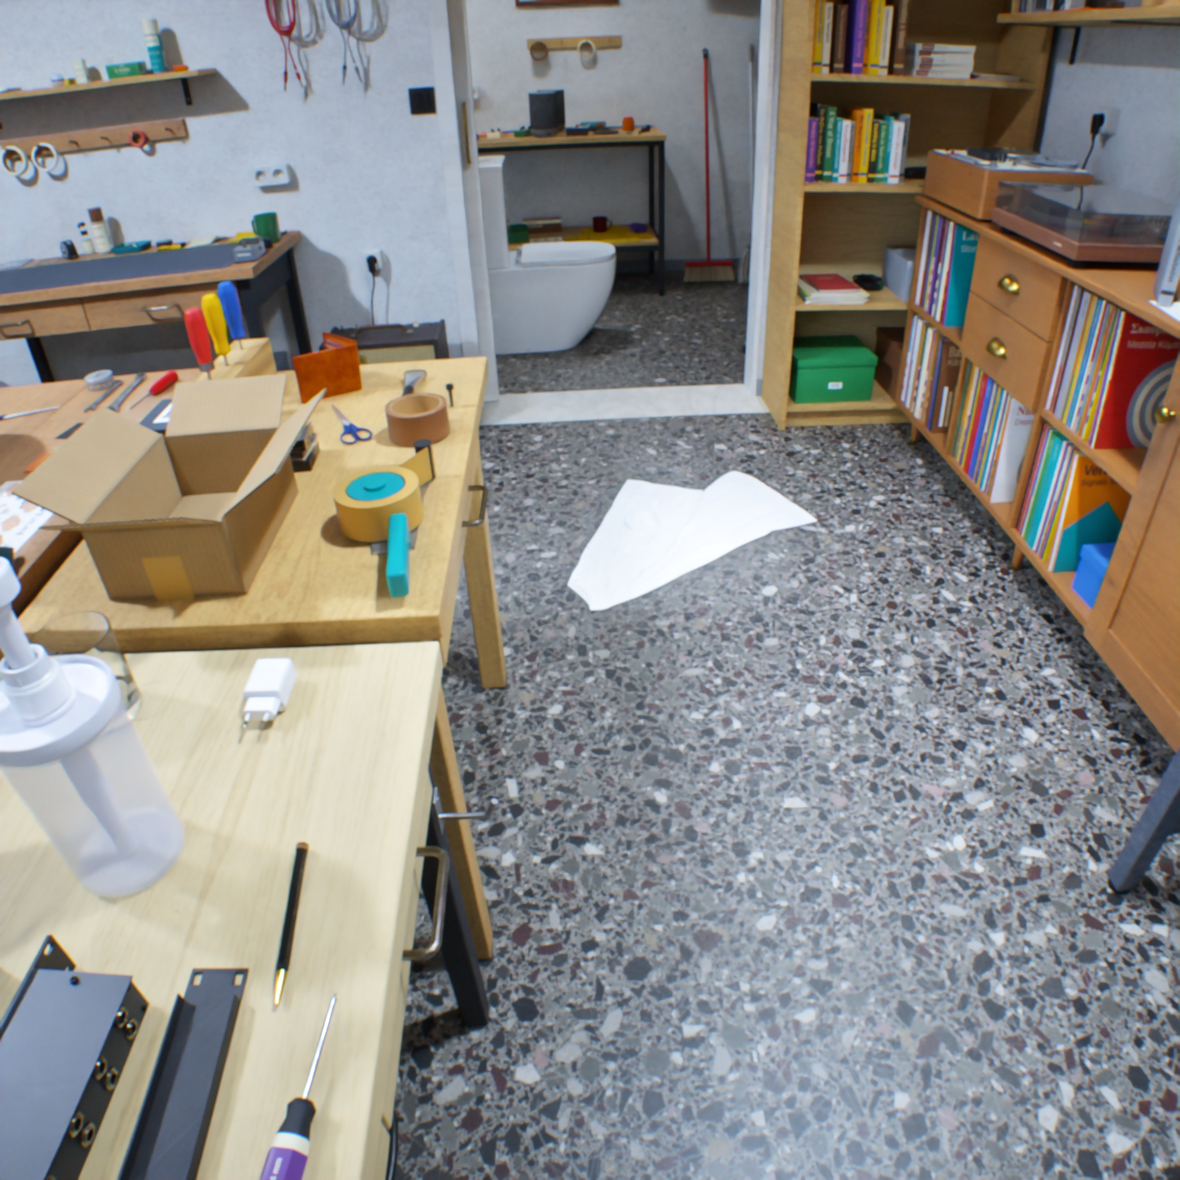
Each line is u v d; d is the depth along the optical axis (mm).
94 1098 457
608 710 1823
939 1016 1200
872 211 2865
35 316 2397
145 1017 522
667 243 4865
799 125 2443
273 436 1027
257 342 1471
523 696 1868
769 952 1318
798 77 2401
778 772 1653
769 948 1324
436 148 2703
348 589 922
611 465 2801
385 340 2773
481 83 4309
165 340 3011
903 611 2081
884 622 2047
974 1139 1041
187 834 659
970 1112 1073
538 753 1721
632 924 1375
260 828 666
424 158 2719
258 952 568
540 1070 1163
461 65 2593
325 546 1000
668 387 3364
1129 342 1628
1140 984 1210
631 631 2053
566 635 2048
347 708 789
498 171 3298
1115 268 1749
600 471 2767
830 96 2640
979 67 2591
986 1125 1056
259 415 1071
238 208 2764
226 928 584
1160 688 1521
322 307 2988
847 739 1720
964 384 2378
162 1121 462
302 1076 492
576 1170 1040
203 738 755
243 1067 495
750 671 1914
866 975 1270
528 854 1505
